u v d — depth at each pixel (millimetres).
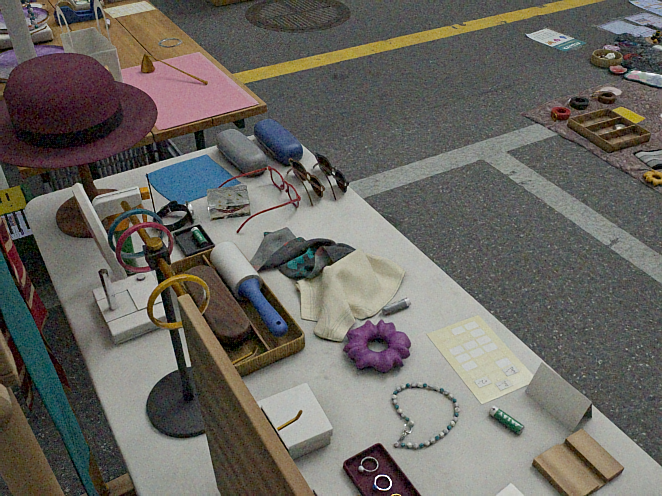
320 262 1093
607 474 812
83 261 1153
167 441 865
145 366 965
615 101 3192
